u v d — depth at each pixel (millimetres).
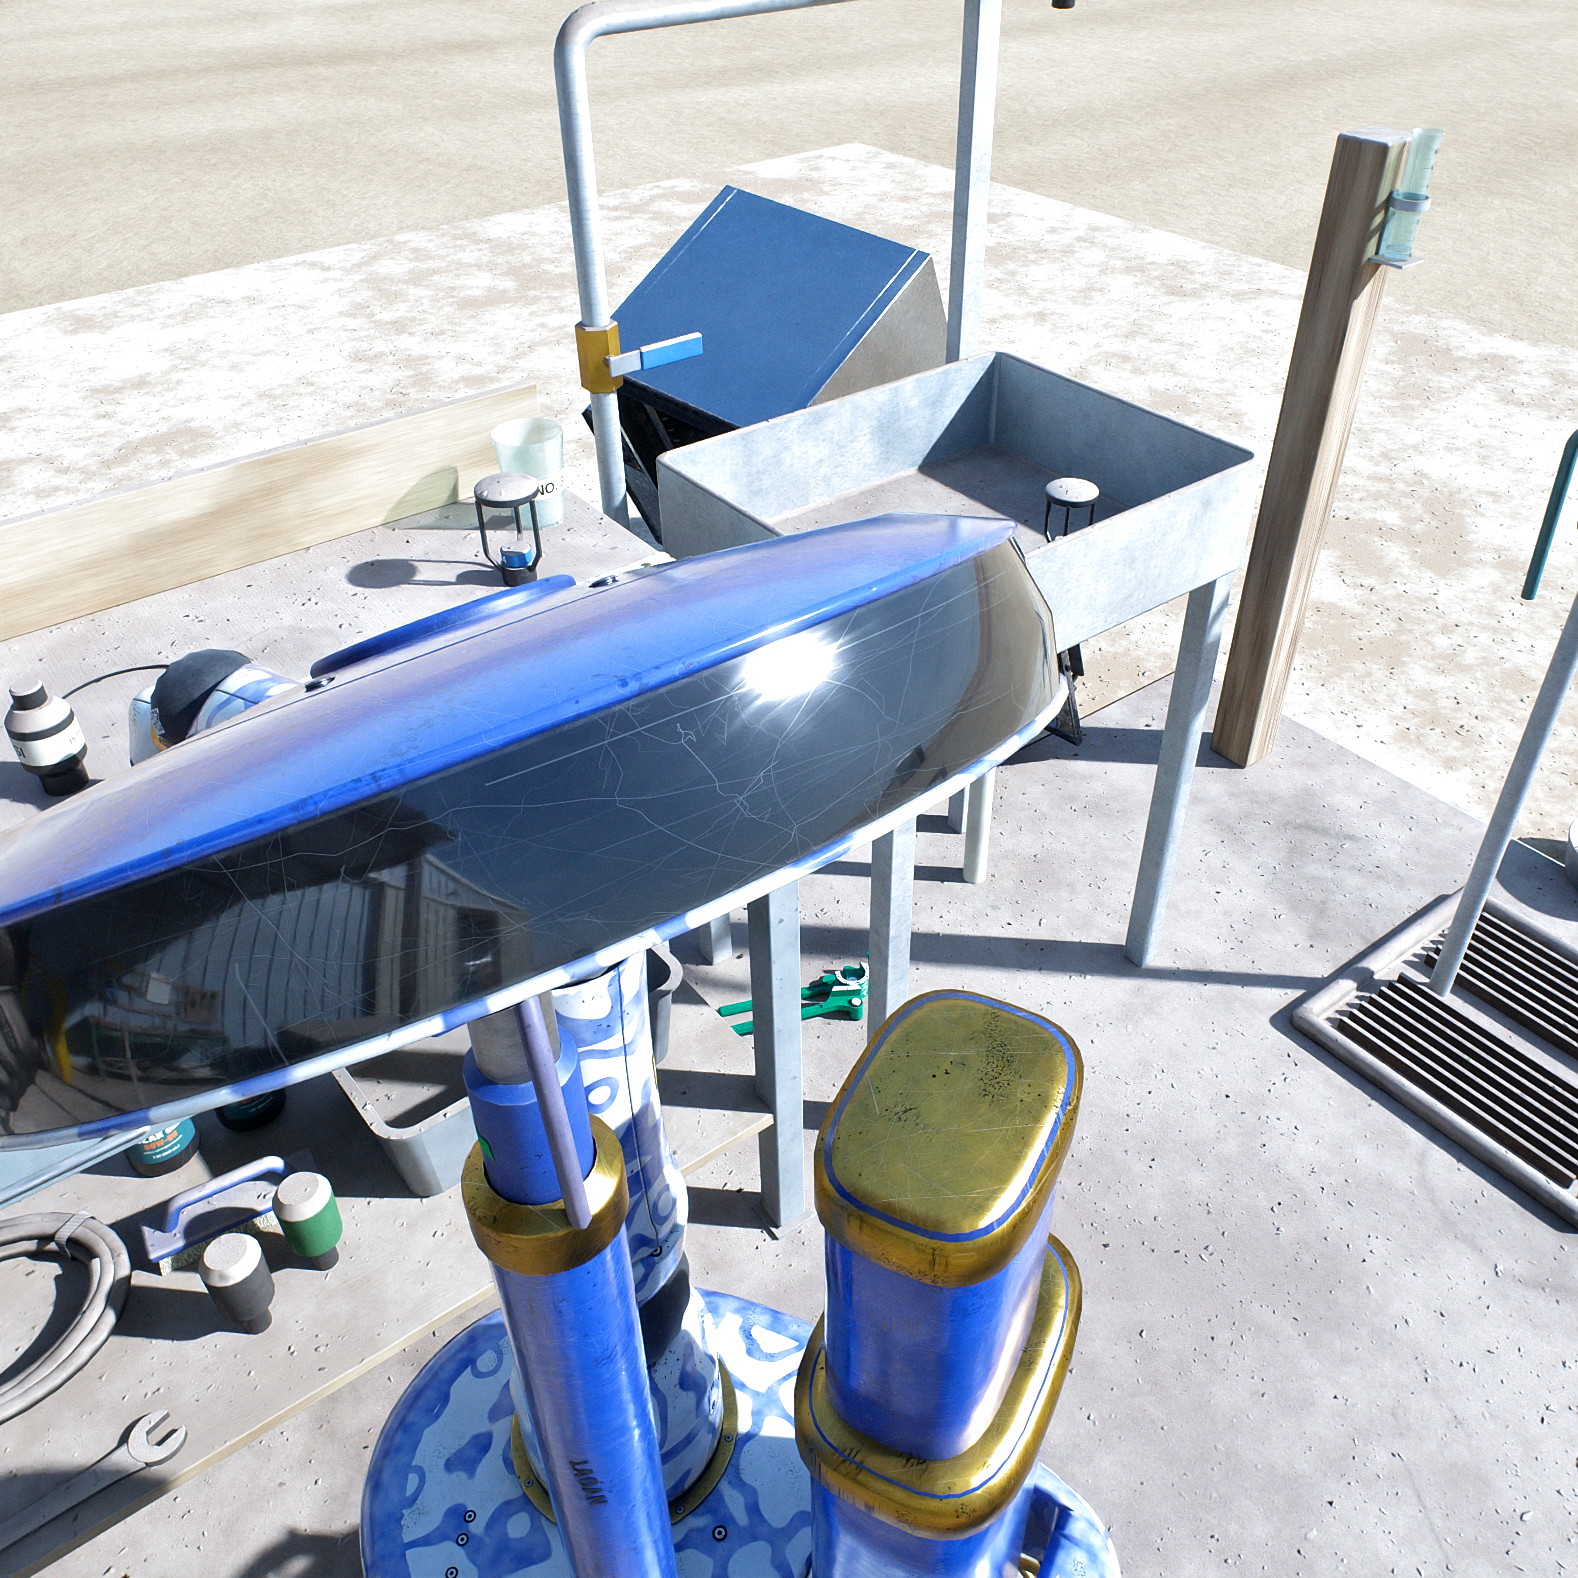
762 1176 1863
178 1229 1570
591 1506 590
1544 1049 2123
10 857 239
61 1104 228
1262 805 2617
